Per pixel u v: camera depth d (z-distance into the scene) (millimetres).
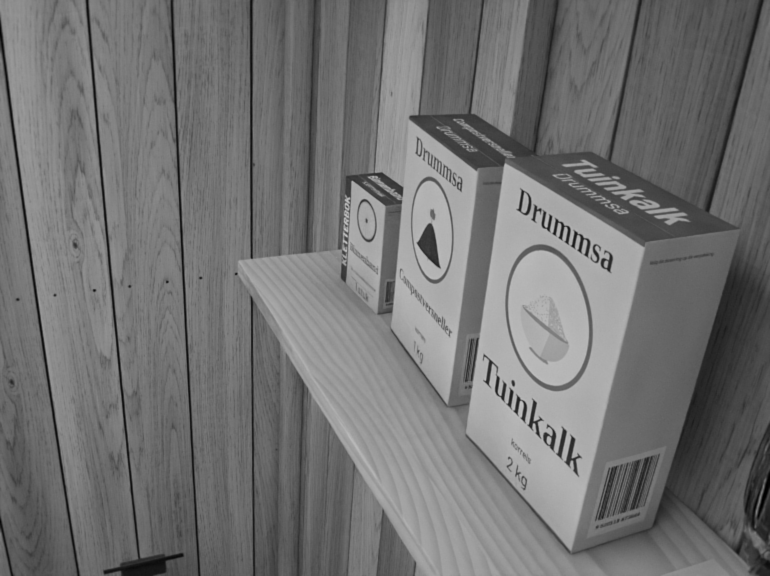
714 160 582
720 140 574
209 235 1390
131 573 1522
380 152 1101
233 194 1372
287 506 1699
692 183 605
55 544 1565
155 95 1248
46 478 1489
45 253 1297
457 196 632
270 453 1661
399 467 625
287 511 1705
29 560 1559
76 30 1162
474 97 865
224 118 1306
